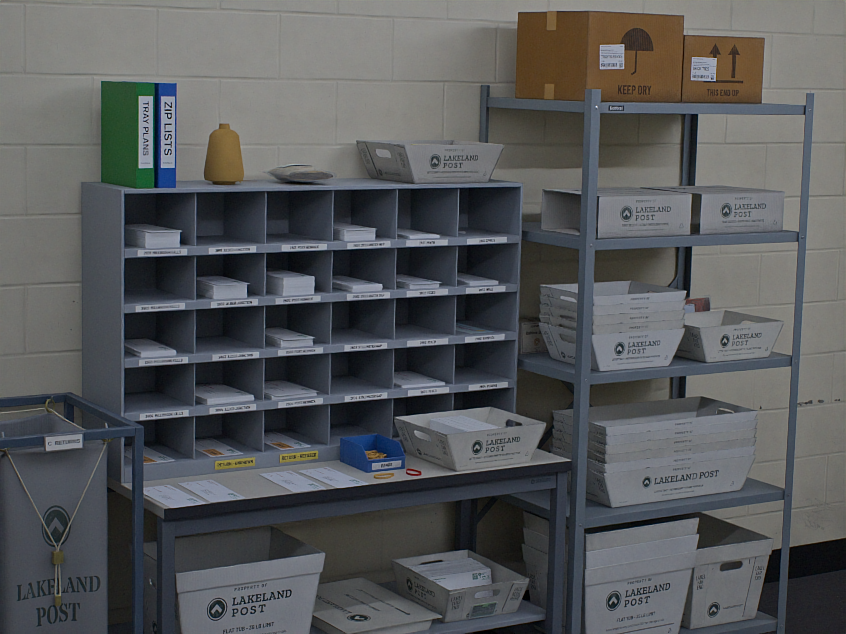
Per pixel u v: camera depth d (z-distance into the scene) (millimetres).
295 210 5447
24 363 5125
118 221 4895
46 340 5151
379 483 5071
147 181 4926
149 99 4896
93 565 4725
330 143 5560
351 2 5533
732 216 5720
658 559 5714
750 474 6701
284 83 5447
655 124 6235
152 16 5191
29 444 4548
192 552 5256
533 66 5642
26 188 5059
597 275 6188
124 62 5164
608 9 6061
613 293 5835
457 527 5946
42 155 5071
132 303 4952
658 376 5593
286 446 5310
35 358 5141
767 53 6466
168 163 4951
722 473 5878
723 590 5932
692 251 6403
